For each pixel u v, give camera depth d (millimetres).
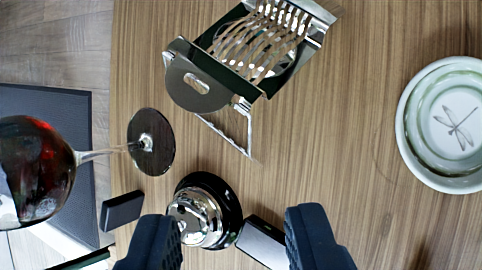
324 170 290
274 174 314
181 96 233
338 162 283
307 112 291
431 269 250
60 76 1722
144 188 401
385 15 248
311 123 291
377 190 269
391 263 268
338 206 287
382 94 258
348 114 274
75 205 1786
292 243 90
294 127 299
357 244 282
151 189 395
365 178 273
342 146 280
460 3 217
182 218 315
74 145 1711
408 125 237
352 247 284
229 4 315
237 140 329
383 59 254
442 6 225
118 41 395
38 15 1807
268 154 314
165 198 385
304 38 263
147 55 373
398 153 257
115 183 427
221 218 325
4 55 2112
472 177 216
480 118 214
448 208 240
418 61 241
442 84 225
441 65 212
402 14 241
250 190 328
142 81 381
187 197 323
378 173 267
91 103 1595
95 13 1521
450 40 226
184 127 358
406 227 259
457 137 225
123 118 404
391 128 258
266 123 312
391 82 253
